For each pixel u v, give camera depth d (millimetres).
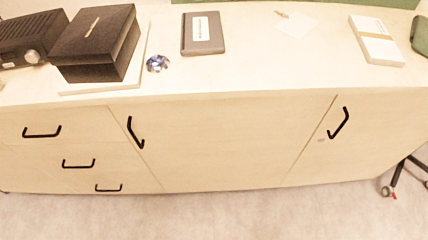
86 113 600
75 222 1199
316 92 558
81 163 867
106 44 470
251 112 636
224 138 749
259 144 797
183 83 553
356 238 1139
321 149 861
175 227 1197
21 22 606
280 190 1305
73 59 465
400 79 562
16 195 1272
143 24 670
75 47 469
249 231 1183
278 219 1214
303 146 830
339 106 632
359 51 622
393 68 585
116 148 773
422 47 608
